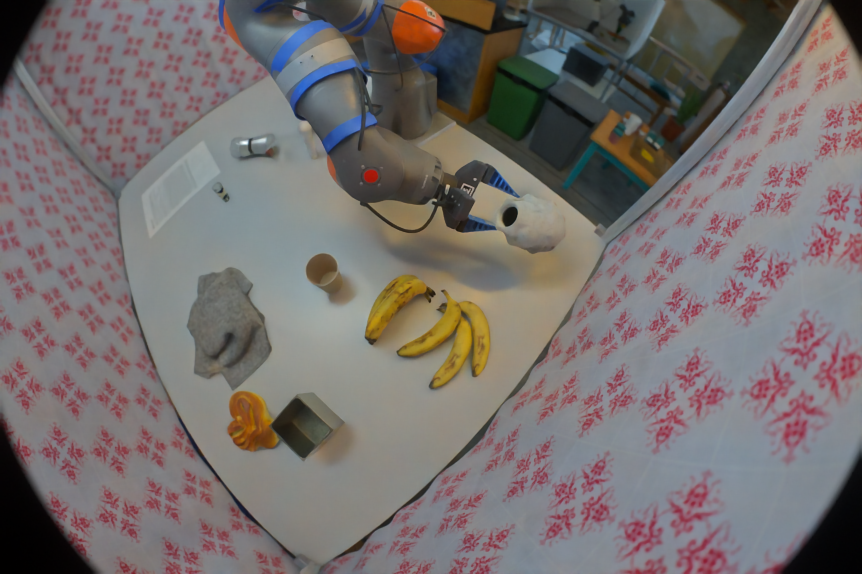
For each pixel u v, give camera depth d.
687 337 0.211
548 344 1.445
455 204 0.456
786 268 0.112
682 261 0.321
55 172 0.259
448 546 0.230
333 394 0.545
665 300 0.300
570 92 1.582
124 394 0.300
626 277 0.487
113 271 0.496
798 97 0.105
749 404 0.090
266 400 0.513
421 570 0.210
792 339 0.077
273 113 0.918
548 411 0.375
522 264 0.728
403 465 0.492
